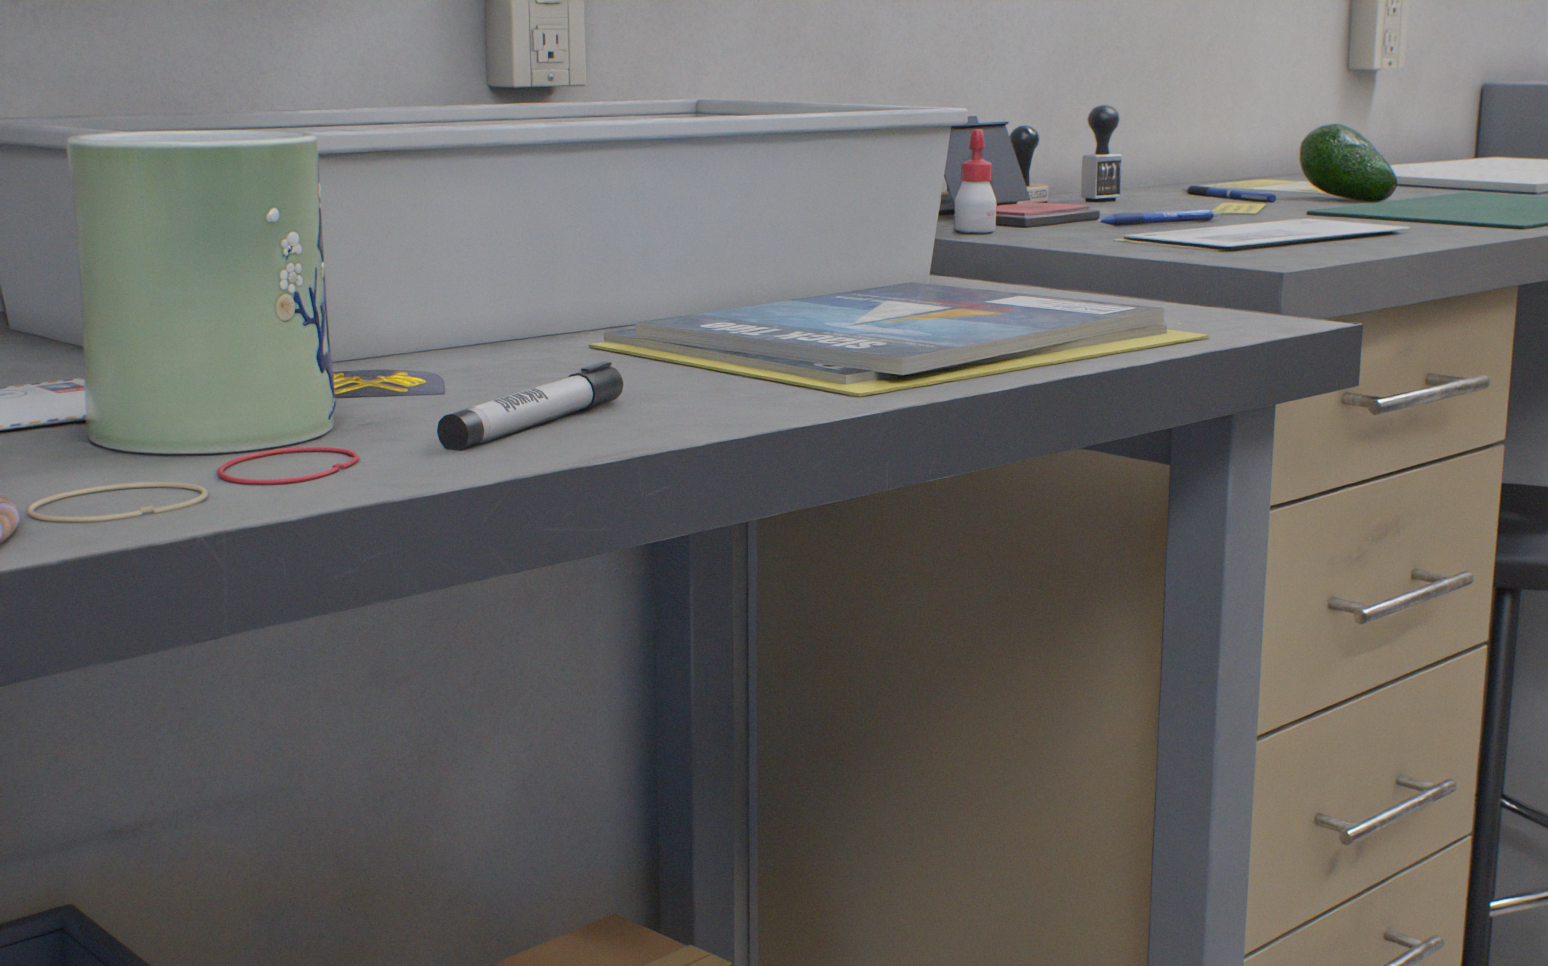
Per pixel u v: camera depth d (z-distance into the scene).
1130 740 1.572
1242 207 1.917
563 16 1.584
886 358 1.058
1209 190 2.064
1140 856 1.583
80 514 0.779
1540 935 2.342
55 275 1.197
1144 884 1.584
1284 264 1.454
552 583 1.719
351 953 1.637
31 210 1.199
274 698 1.547
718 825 1.796
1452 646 1.746
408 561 0.813
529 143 1.185
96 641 0.724
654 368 1.122
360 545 0.796
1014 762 1.665
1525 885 2.346
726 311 1.227
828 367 1.077
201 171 0.862
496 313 1.210
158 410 0.882
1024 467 1.607
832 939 1.868
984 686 1.676
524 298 1.222
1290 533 1.529
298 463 0.873
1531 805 2.324
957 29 1.955
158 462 0.874
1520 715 2.316
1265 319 1.318
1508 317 1.716
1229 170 2.312
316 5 1.474
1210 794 1.355
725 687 1.773
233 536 0.756
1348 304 1.472
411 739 1.643
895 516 1.721
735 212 1.325
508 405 0.927
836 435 0.974
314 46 1.478
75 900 1.459
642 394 1.041
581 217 1.237
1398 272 1.514
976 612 1.670
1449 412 1.672
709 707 1.764
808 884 1.881
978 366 1.111
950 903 1.747
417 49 1.539
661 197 1.277
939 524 1.685
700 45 1.733
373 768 1.622
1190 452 1.323
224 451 0.890
